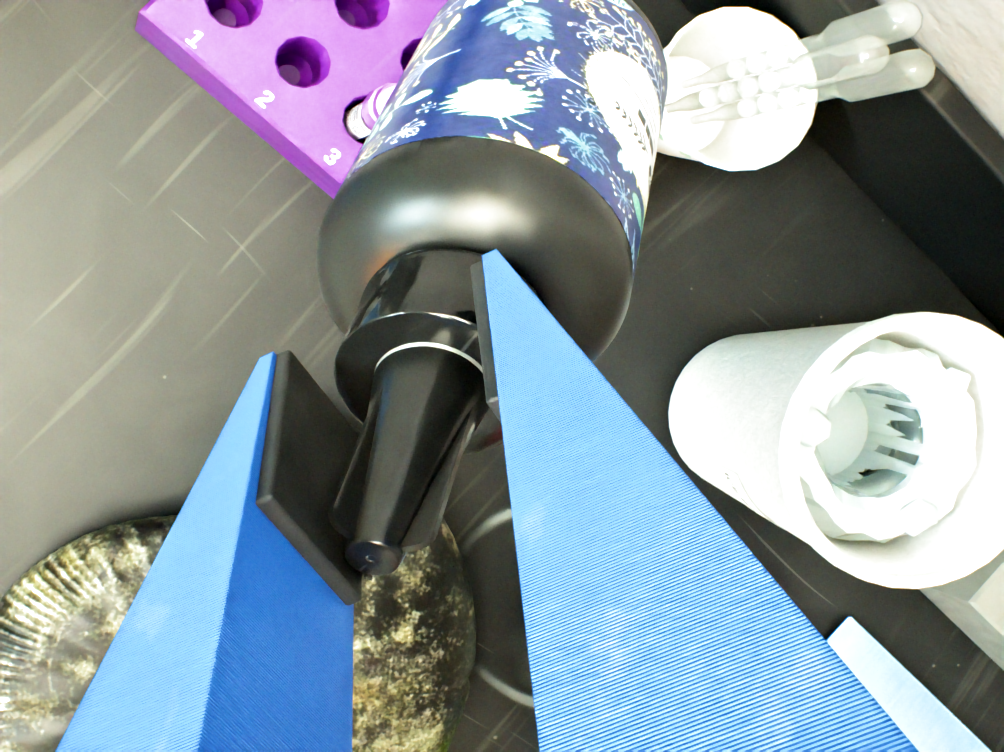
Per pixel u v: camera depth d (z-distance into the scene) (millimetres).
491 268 155
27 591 450
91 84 473
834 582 578
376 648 470
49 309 475
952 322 437
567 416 121
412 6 464
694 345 549
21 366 474
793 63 498
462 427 158
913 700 590
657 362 545
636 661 92
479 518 529
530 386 129
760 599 91
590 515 107
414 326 162
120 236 480
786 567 571
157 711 113
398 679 475
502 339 139
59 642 445
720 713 84
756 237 553
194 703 111
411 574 474
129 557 453
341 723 132
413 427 154
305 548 142
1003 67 447
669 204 541
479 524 529
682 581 96
